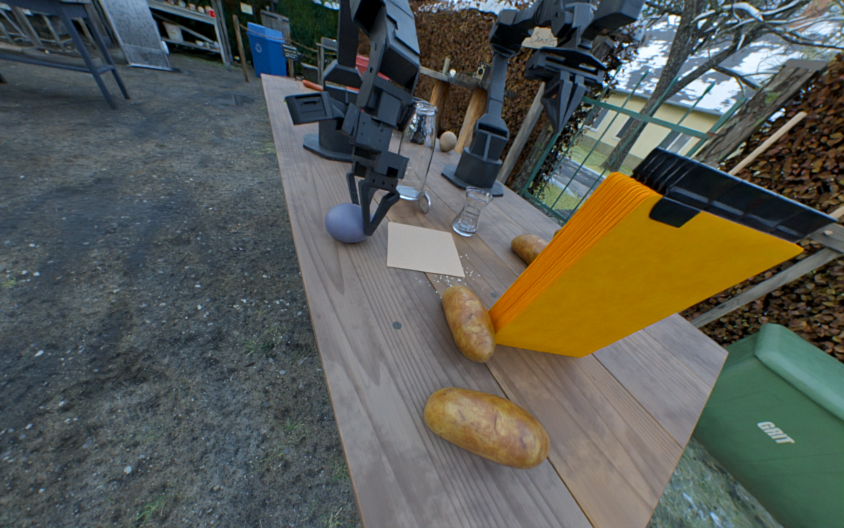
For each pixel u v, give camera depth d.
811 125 1.052
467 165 0.643
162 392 0.741
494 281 0.378
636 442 0.238
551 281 0.194
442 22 3.239
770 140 1.020
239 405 0.774
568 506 0.183
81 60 1.897
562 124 0.406
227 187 1.654
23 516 0.505
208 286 1.059
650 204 0.132
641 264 0.170
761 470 0.946
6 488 0.524
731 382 0.986
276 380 0.860
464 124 2.292
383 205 0.300
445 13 2.988
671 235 0.148
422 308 0.298
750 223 0.139
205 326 0.929
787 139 1.118
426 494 0.168
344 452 0.175
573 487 0.194
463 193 0.628
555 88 0.391
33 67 2.358
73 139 1.604
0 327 0.740
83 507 0.538
